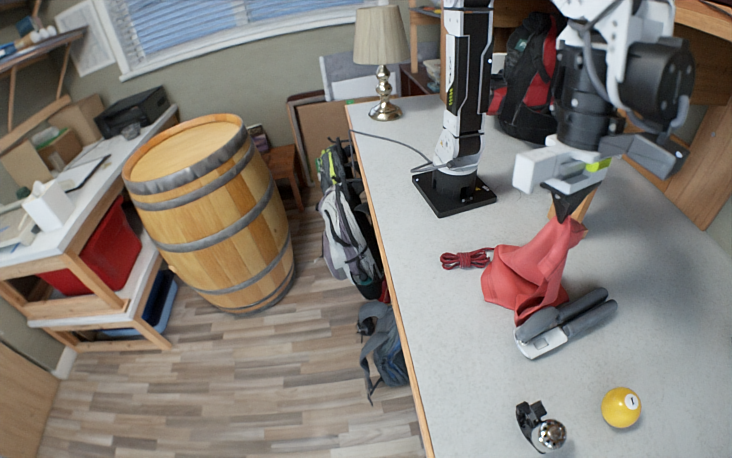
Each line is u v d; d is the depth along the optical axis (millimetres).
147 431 1134
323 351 1422
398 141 823
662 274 417
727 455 191
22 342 1090
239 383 1323
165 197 1005
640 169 624
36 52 1032
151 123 1592
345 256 1059
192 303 1703
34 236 893
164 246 1151
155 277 1485
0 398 877
